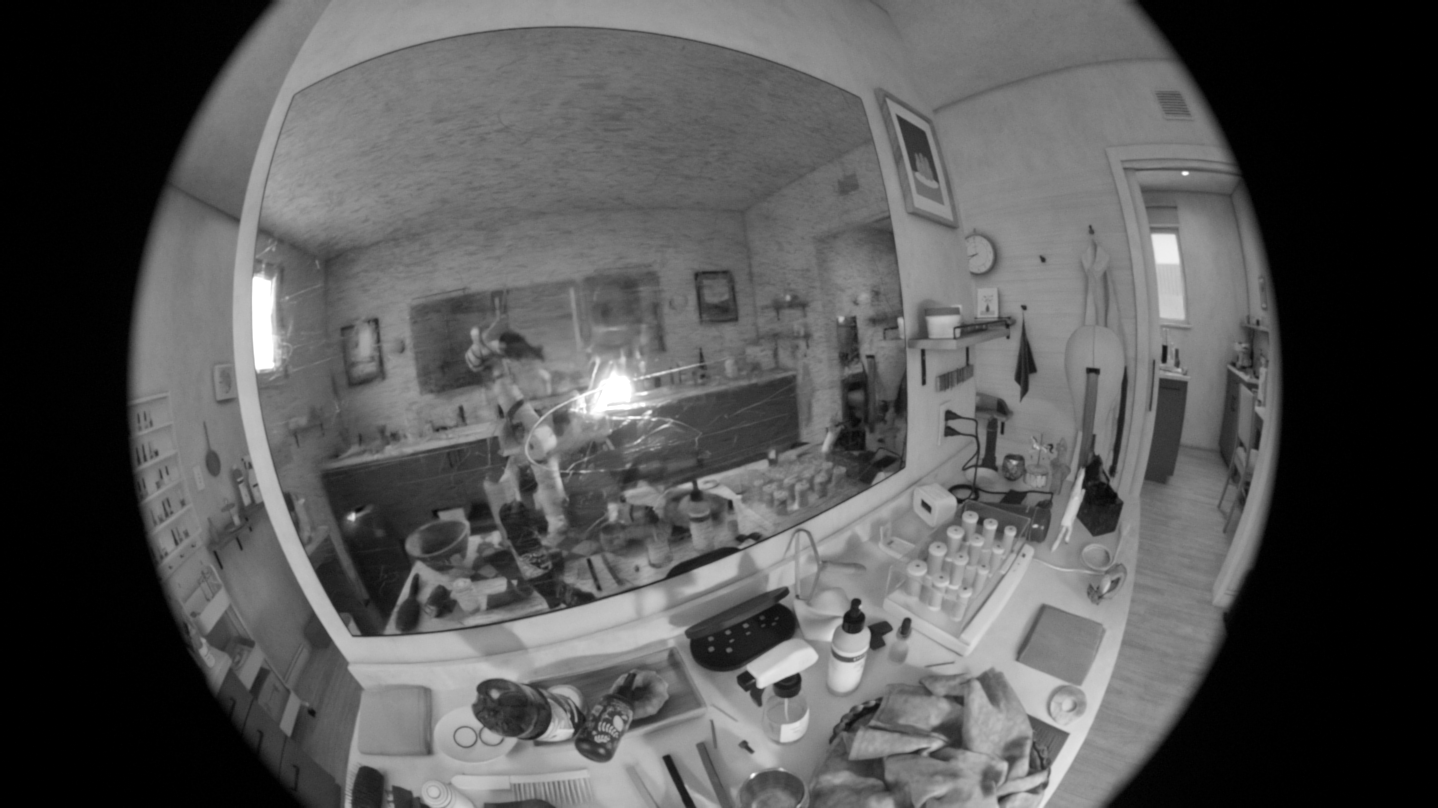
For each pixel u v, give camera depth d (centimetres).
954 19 62.7
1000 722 18.0
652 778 25.5
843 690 34.6
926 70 104.2
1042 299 119.8
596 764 27.1
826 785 20.6
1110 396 48.1
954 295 84.1
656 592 51.9
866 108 64.4
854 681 34.3
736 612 47.8
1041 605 34.9
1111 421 88.2
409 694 29.2
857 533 70.0
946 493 69.1
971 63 87.1
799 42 54.5
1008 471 76.4
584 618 46.8
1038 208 107.5
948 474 88.0
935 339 67.8
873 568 62.0
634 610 50.5
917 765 16.8
